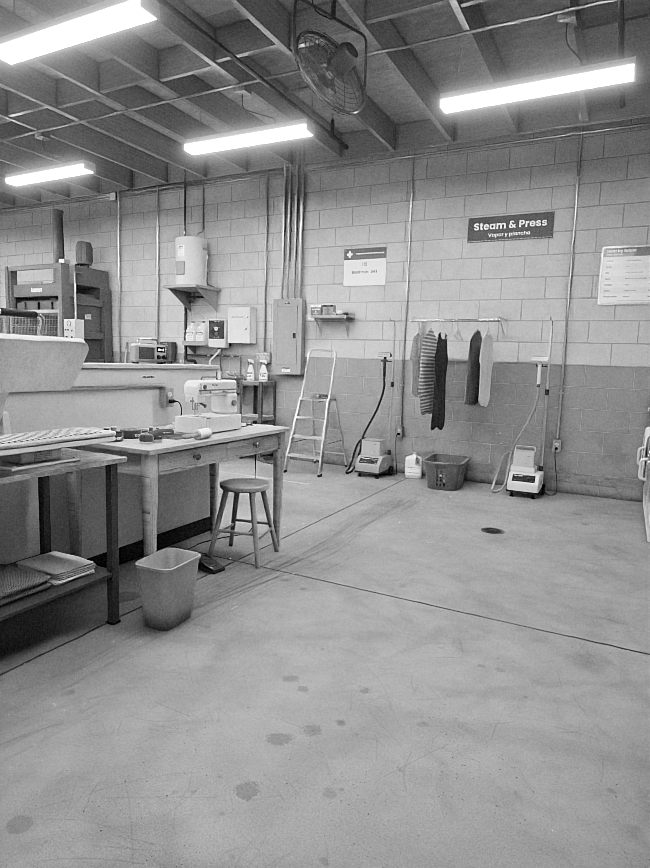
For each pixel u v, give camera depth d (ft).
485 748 5.858
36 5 12.016
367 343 20.702
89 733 5.885
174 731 5.965
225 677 7.012
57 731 5.898
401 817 4.927
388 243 19.996
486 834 4.774
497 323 18.570
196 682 6.883
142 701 6.465
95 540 10.120
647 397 16.816
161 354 11.335
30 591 7.314
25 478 6.762
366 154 19.909
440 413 18.701
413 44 12.891
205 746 5.751
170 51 14.922
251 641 7.931
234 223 22.830
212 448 9.805
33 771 5.320
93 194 25.982
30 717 6.109
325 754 5.693
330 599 9.422
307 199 21.266
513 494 17.669
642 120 16.232
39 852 4.454
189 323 24.324
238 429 11.133
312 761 5.586
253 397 23.019
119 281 25.783
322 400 19.819
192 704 6.442
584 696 6.848
